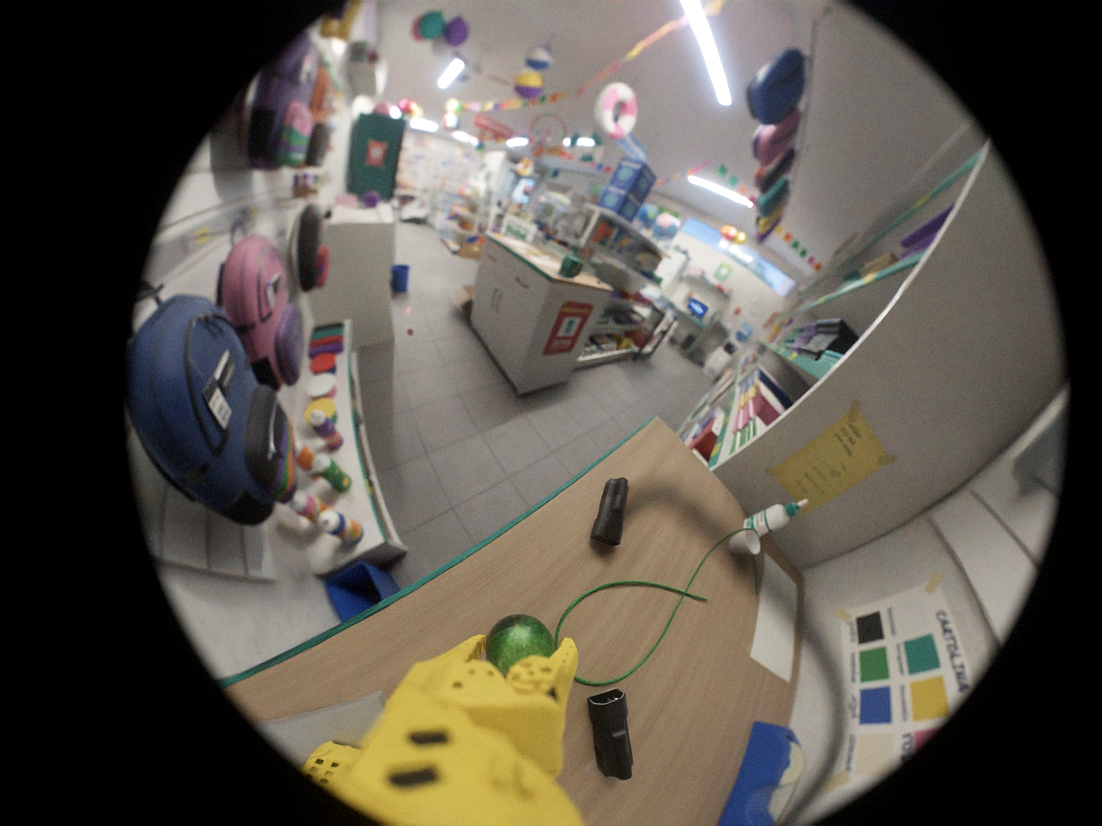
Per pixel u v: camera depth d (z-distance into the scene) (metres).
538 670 0.050
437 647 0.085
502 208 5.378
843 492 0.251
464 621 0.110
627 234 1.467
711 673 0.129
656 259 2.055
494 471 1.071
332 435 0.445
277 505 0.205
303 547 0.239
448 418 1.131
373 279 0.868
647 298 2.187
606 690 0.103
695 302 4.029
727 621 0.188
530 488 1.106
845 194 0.692
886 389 0.179
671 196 3.460
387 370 1.084
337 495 0.404
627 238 1.506
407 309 1.539
